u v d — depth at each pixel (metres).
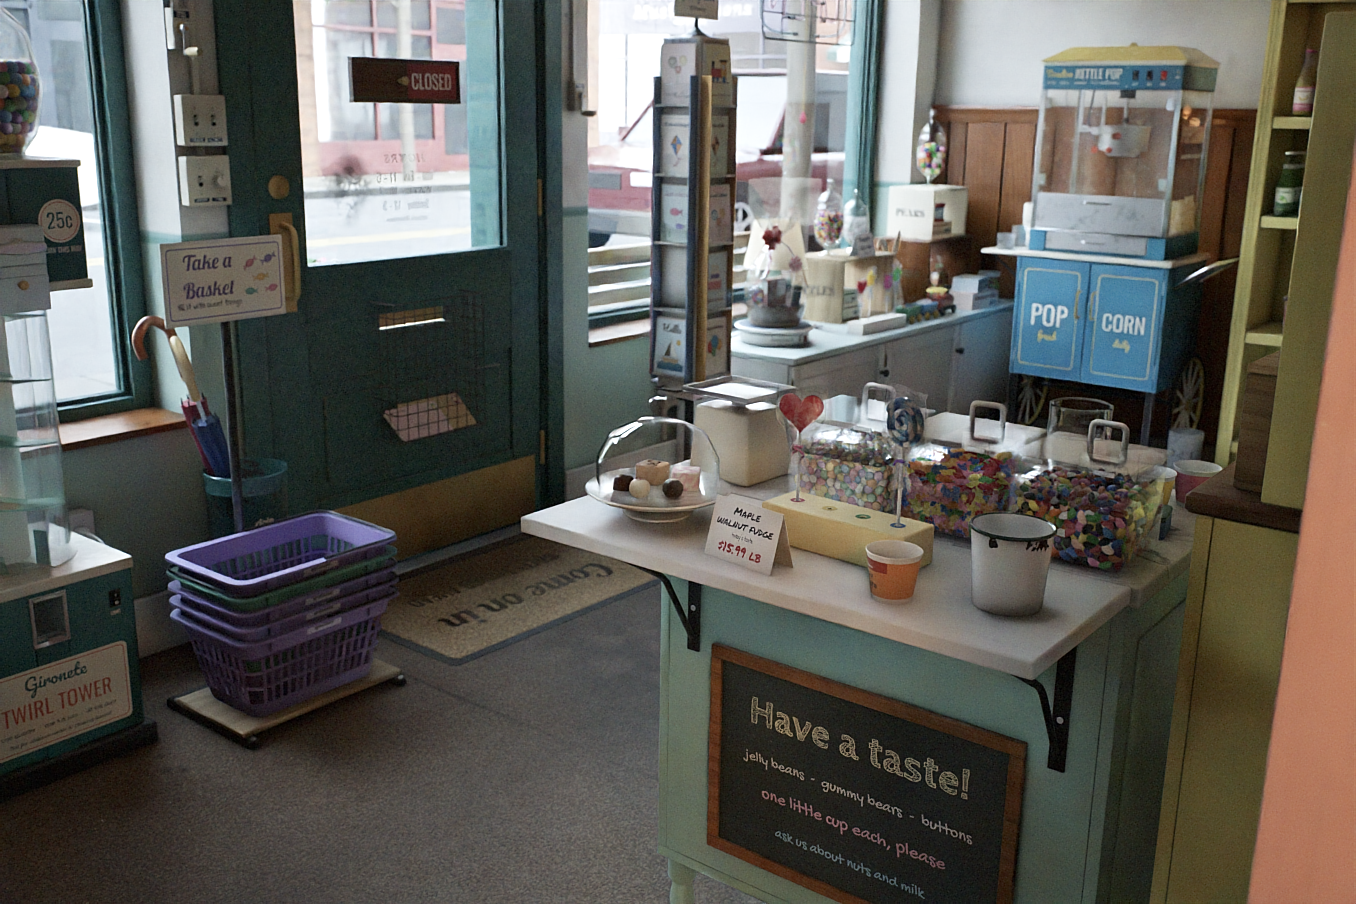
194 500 3.265
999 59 5.704
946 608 1.453
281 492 3.187
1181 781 1.561
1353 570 0.718
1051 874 1.687
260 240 2.911
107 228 3.186
